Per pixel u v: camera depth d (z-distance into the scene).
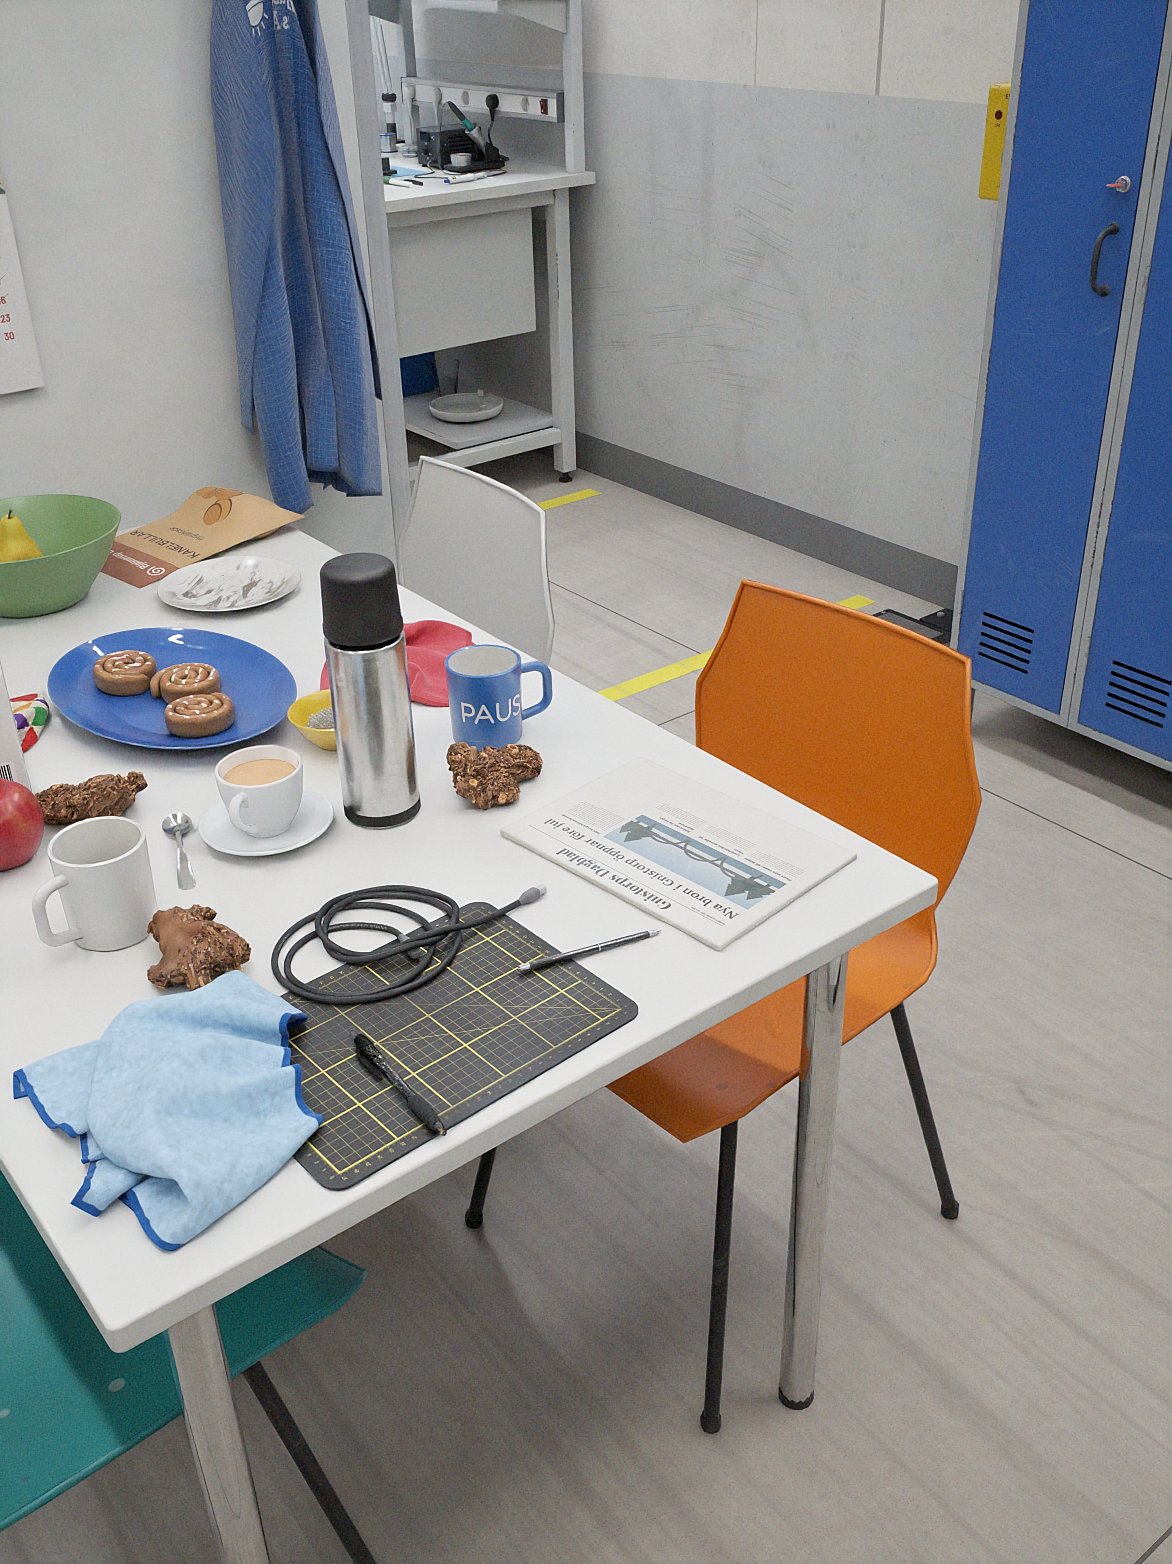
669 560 4.024
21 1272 1.346
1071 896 2.601
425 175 4.185
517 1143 2.104
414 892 1.357
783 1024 1.601
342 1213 1.030
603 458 4.612
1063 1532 1.578
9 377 2.099
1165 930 2.507
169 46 2.076
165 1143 1.021
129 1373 1.231
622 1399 1.734
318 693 1.637
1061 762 3.013
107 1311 0.953
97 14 2.003
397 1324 1.835
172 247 2.185
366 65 2.263
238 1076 1.112
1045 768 2.993
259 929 1.316
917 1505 1.609
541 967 1.253
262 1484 1.649
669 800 1.479
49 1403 1.214
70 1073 1.143
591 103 4.127
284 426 2.270
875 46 3.325
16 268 2.049
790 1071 1.510
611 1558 1.565
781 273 3.771
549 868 1.390
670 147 3.939
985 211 3.238
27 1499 1.121
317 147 2.142
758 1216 1.974
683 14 3.750
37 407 2.152
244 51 2.031
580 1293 1.870
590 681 3.389
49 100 2.007
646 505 4.411
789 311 3.792
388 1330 1.827
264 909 1.343
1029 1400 1.720
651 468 4.441
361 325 2.283
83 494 2.244
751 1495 1.624
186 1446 1.693
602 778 1.521
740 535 4.176
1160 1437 1.674
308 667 1.785
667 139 3.938
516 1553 1.572
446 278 4.134
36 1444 1.175
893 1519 1.596
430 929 1.293
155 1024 1.169
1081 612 2.771
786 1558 1.560
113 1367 1.241
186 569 2.031
